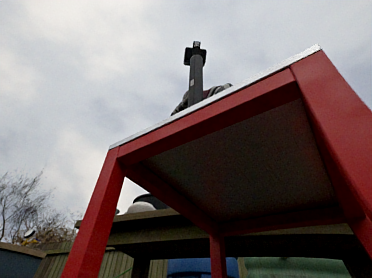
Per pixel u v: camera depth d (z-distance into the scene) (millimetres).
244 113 314
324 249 941
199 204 617
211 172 491
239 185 525
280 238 897
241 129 383
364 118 200
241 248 1037
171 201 542
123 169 424
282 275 2100
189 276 1678
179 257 1220
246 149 423
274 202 577
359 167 180
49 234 5874
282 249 994
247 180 506
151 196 1156
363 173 177
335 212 555
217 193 562
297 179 490
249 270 2244
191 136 357
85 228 341
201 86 761
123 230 897
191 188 551
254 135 392
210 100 346
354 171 180
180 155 450
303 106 339
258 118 362
